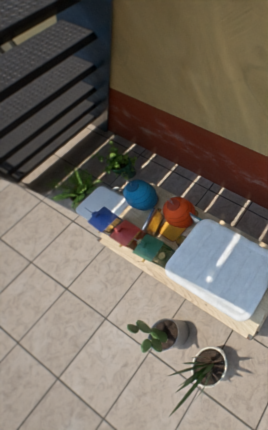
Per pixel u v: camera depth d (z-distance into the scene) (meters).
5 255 1.665
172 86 1.138
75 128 1.908
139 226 1.188
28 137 1.333
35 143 1.575
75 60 1.291
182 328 1.328
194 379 1.086
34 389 1.321
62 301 1.523
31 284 1.575
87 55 1.244
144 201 1.120
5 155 1.281
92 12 0.957
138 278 1.579
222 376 1.170
